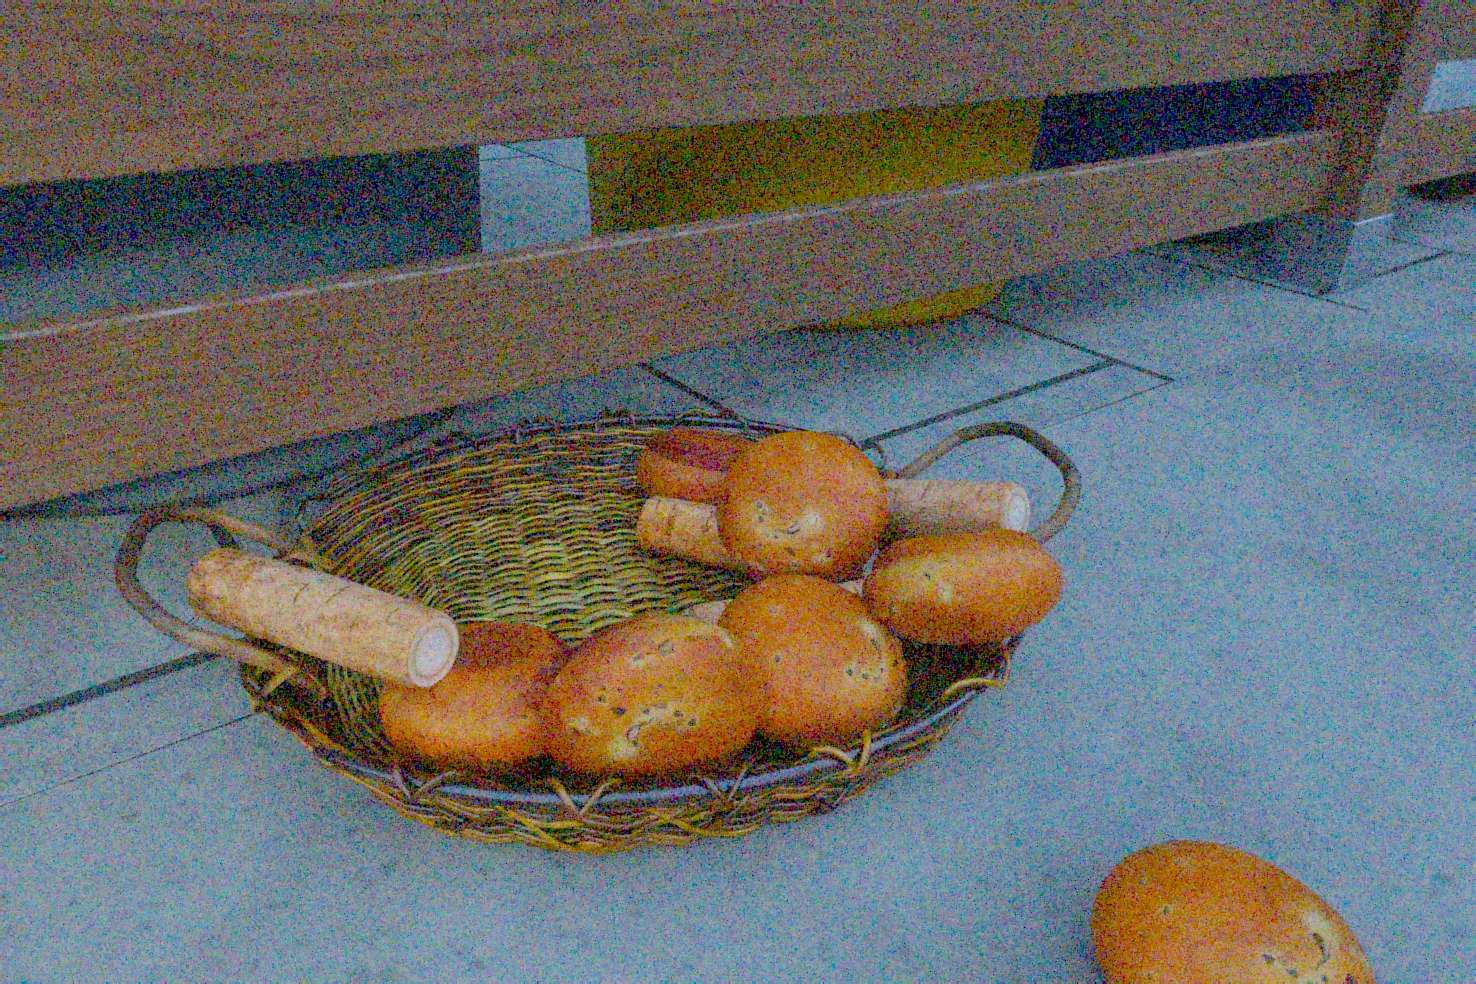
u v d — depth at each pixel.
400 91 0.567
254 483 0.747
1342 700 0.596
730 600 0.583
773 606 0.520
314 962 0.423
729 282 0.759
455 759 0.464
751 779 0.443
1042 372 1.032
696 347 0.764
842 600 0.536
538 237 1.407
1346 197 1.265
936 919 0.453
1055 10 0.857
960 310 1.157
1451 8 1.197
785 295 0.798
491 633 0.517
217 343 0.560
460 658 0.491
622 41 0.635
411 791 0.455
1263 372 1.058
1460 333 1.191
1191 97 1.402
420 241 0.783
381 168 0.727
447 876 0.464
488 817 0.451
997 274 0.946
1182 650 0.633
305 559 0.595
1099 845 0.494
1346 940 0.391
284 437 0.603
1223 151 1.097
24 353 0.508
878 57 0.762
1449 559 0.741
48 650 0.593
